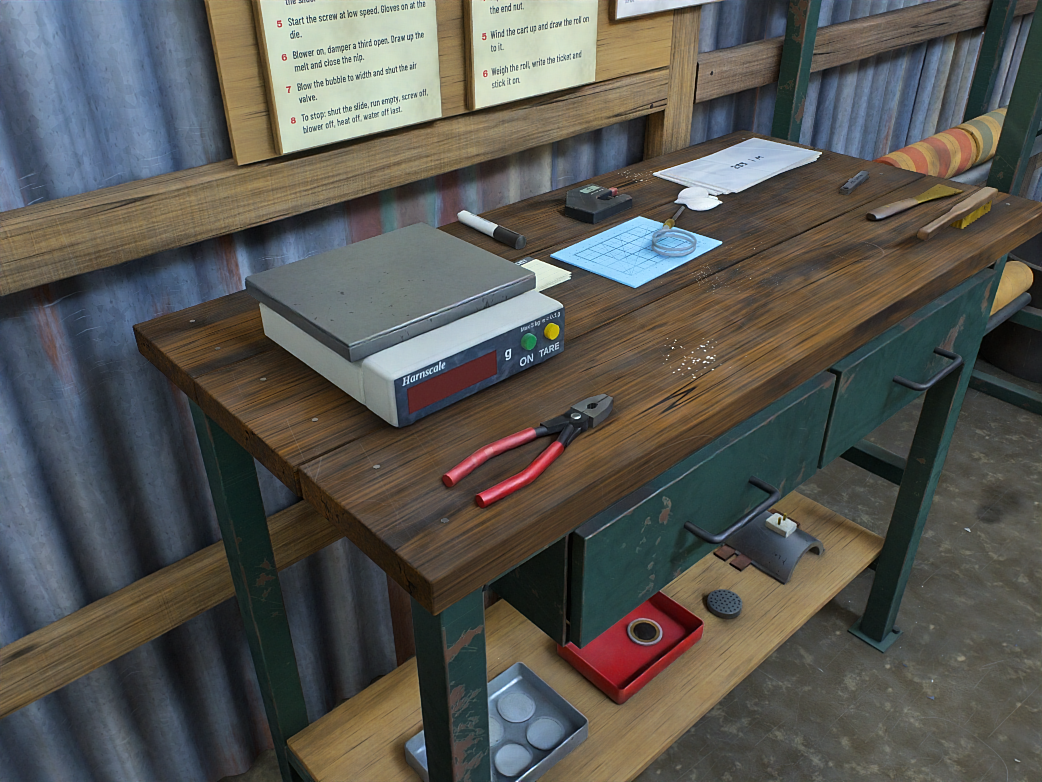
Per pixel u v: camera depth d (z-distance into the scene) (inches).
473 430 30.46
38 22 33.12
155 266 40.33
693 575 60.72
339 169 41.90
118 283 39.00
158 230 37.19
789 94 62.42
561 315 33.38
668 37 53.77
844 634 66.64
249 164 39.24
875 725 59.80
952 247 43.69
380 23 39.57
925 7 74.90
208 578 46.27
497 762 48.24
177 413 44.18
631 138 59.28
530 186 54.61
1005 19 80.69
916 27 74.24
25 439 39.11
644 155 59.14
